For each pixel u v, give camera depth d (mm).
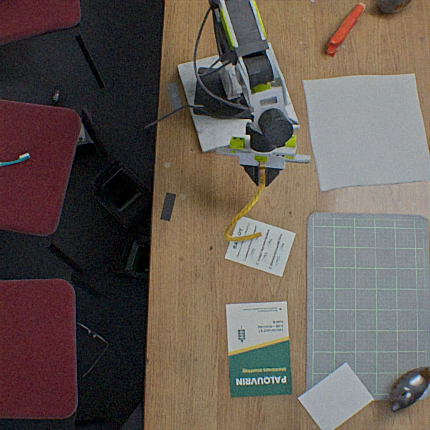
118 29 2674
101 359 2362
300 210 1727
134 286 2425
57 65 2636
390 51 1838
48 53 2649
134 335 2383
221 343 1647
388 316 1659
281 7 1870
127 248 2347
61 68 2632
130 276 2319
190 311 1666
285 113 1449
